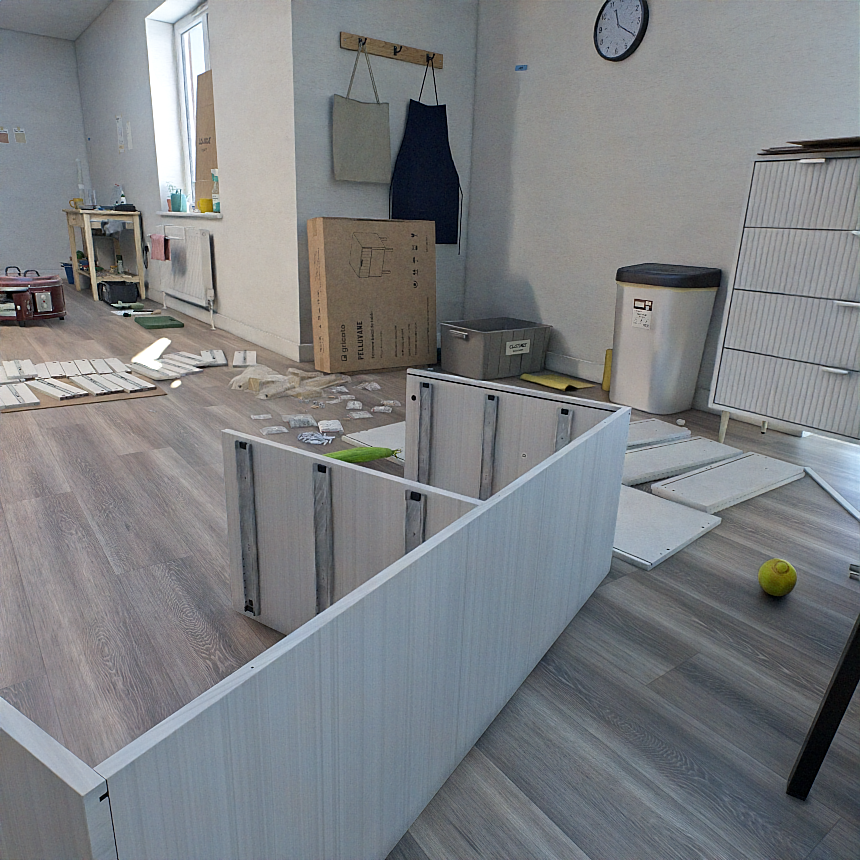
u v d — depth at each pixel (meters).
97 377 2.980
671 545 1.611
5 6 5.670
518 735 1.013
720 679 1.159
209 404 2.700
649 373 2.778
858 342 1.967
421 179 3.657
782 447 2.442
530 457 1.534
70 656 1.151
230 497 1.225
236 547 1.252
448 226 3.838
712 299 2.731
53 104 6.774
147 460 2.069
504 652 1.025
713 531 1.732
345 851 0.722
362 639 0.667
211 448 2.196
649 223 2.983
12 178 6.733
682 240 2.865
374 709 0.715
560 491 1.104
